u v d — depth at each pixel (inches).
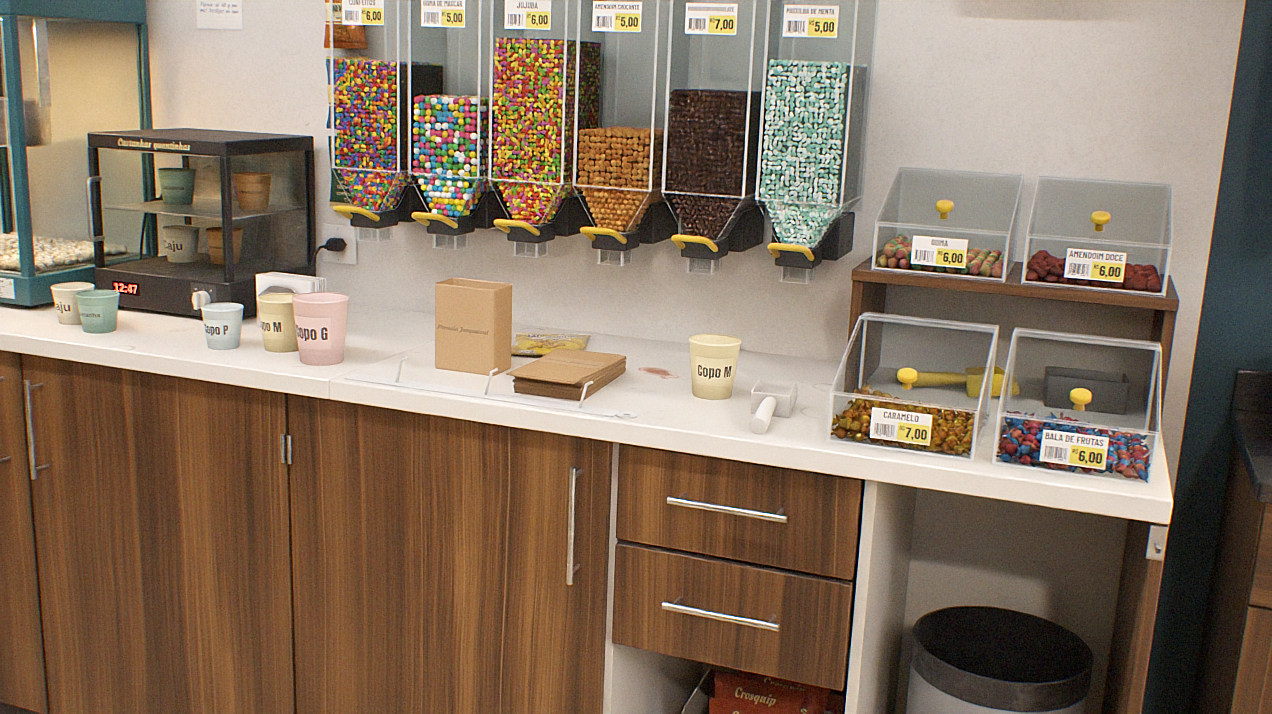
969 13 83.34
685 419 74.44
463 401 77.06
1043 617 89.40
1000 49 83.10
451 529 80.26
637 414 75.11
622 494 75.28
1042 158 83.55
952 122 85.17
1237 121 78.88
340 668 85.94
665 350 92.64
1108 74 81.03
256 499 85.56
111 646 93.52
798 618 72.77
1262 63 77.71
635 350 92.25
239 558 87.19
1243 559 72.02
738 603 73.97
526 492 77.67
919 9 84.43
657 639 76.45
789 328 92.32
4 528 95.09
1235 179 79.60
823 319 91.25
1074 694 74.28
